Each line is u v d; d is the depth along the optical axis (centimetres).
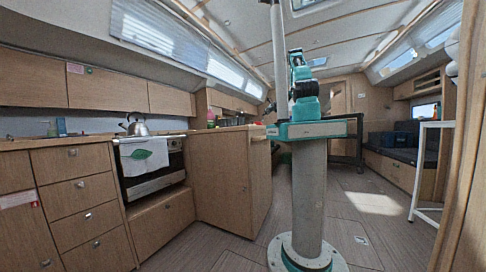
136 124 104.1
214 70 163.0
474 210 31.9
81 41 70.1
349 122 262.0
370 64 208.4
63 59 75.3
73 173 54.5
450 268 36.7
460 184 36.2
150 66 114.2
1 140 54.8
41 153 45.2
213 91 188.5
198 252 90.0
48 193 46.4
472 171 32.7
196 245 96.5
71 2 55.4
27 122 68.3
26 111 67.7
